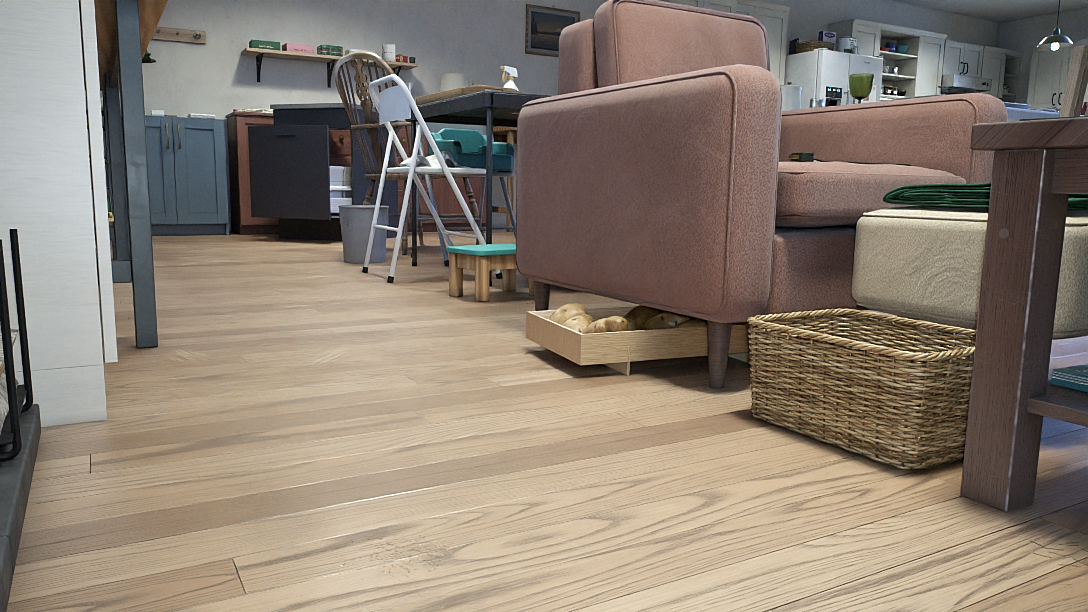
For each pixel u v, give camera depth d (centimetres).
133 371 157.0
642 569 79.0
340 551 81.8
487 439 118.6
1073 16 953.0
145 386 145.8
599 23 194.1
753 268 142.2
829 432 117.9
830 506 95.5
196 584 74.6
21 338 109.9
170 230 540.4
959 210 130.9
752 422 129.5
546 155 190.8
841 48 823.7
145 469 104.1
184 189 537.1
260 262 372.4
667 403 140.1
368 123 426.6
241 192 556.5
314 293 271.5
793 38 856.4
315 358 171.3
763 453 114.4
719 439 120.4
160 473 102.7
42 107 115.2
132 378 151.5
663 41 194.2
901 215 135.8
